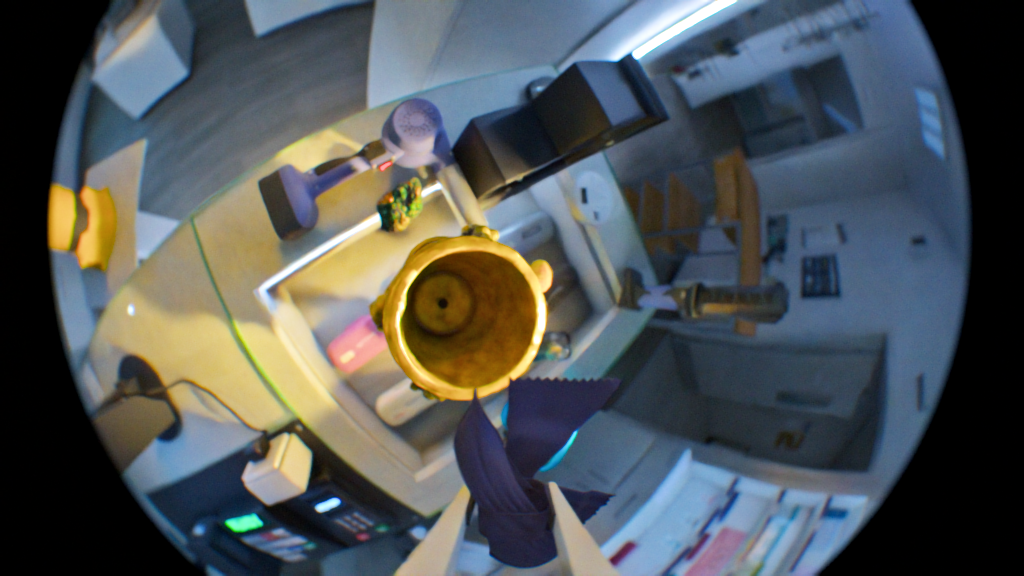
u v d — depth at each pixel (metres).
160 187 0.527
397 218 0.327
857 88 0.839
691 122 3.033
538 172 0.445
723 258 1.883
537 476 1.070
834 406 0.680
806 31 1.119
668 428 2.172
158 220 0.263
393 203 0.321
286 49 0.934
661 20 0.584
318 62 1.040
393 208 0.319
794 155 1.977
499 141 0.305
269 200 0.216
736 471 0.668
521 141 0.320
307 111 1.019
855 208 1.224
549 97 0.308
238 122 0.815
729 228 1.164
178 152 0.598
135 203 0.137
